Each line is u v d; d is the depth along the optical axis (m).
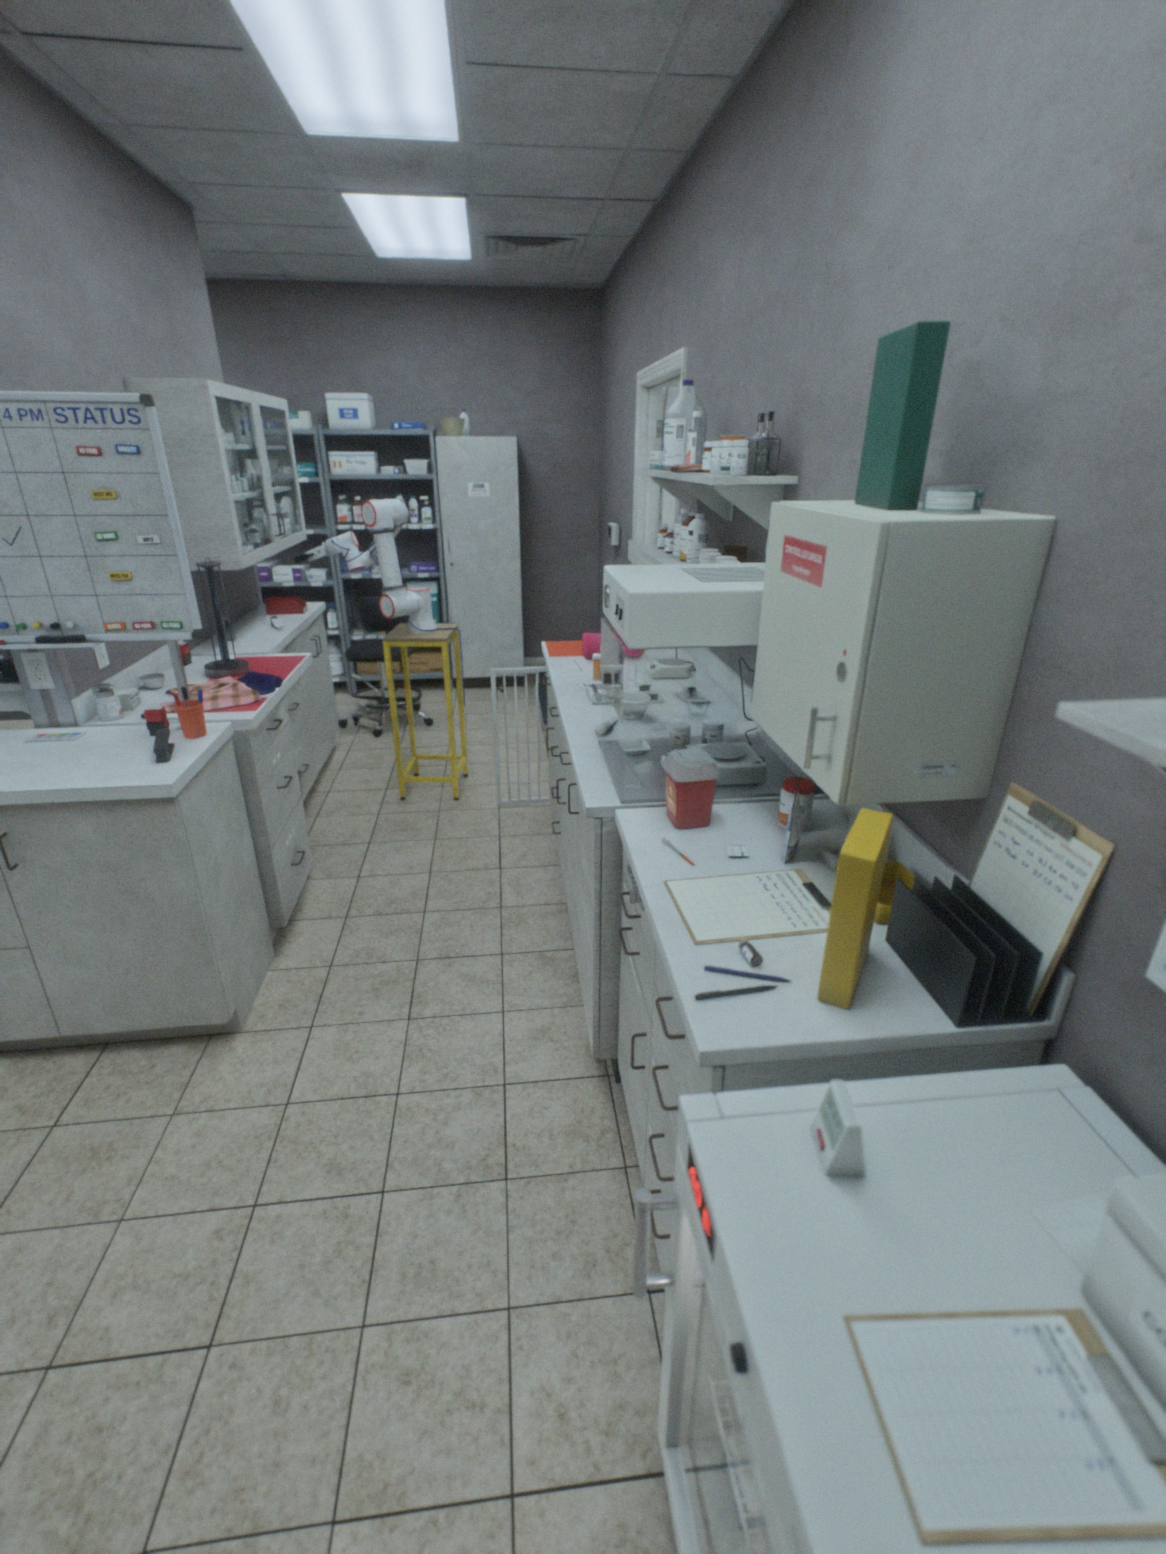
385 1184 1.898
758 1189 0.899
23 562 2.115
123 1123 2.075
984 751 1.242
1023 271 1.150
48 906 2.070
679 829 1.709
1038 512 1.135
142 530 2.115
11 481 2.034
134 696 2.517
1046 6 1.091
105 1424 1.444
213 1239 1.771
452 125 2.652
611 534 4.865
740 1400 0.794
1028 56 1.128
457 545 5.397
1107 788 1.028
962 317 1.298
